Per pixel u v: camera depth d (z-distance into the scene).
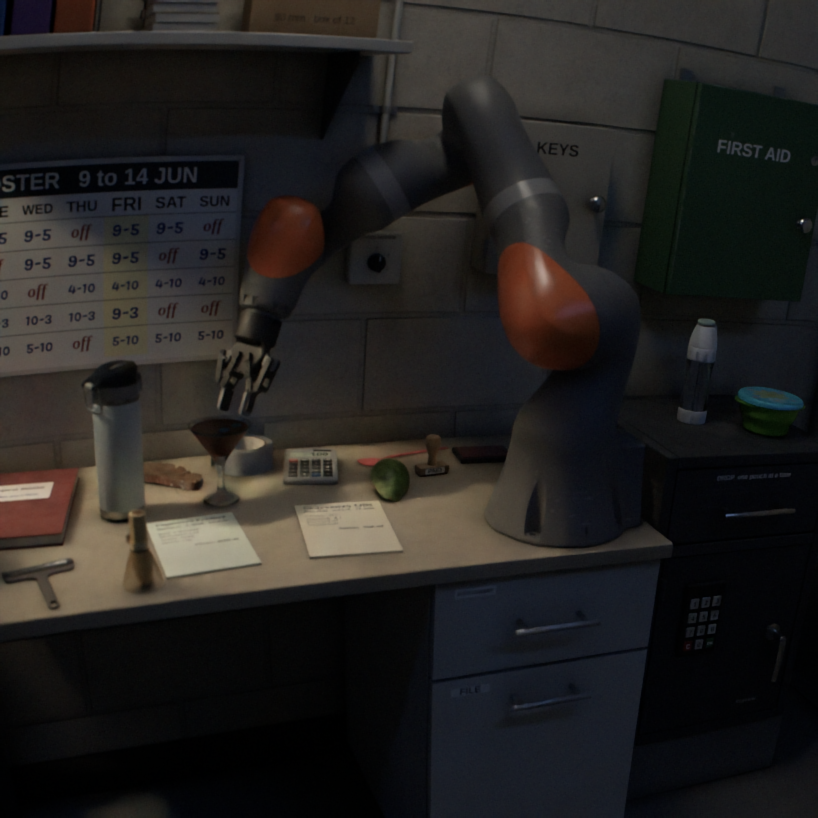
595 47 1.846
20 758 1.864
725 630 2.238
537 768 1.881
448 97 1.557
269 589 1.416
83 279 1.531
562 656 1.790
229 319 1.721
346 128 1.678
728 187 1.999
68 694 1.872
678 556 2.068
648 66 1.924
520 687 1.772
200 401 1.774
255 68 1.531
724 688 2.321
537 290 1.517
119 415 1.438
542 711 1.824
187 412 1.769
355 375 1.927
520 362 2.111
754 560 2.186
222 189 1.598
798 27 2.046
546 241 1.552
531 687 1.785
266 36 1.311
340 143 1.686
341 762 2.273
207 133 1.544
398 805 1.973
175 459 1.786
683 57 1.952
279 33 1.320
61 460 1.668
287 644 2.116
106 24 1.346
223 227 1.633
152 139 1.494
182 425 1.779
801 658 2.774
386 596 1.833
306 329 1.827
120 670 1.919
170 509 1.592
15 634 1.219
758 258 2.121
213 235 1.630
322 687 2.213
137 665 1.937
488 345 2.052
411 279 1.894
